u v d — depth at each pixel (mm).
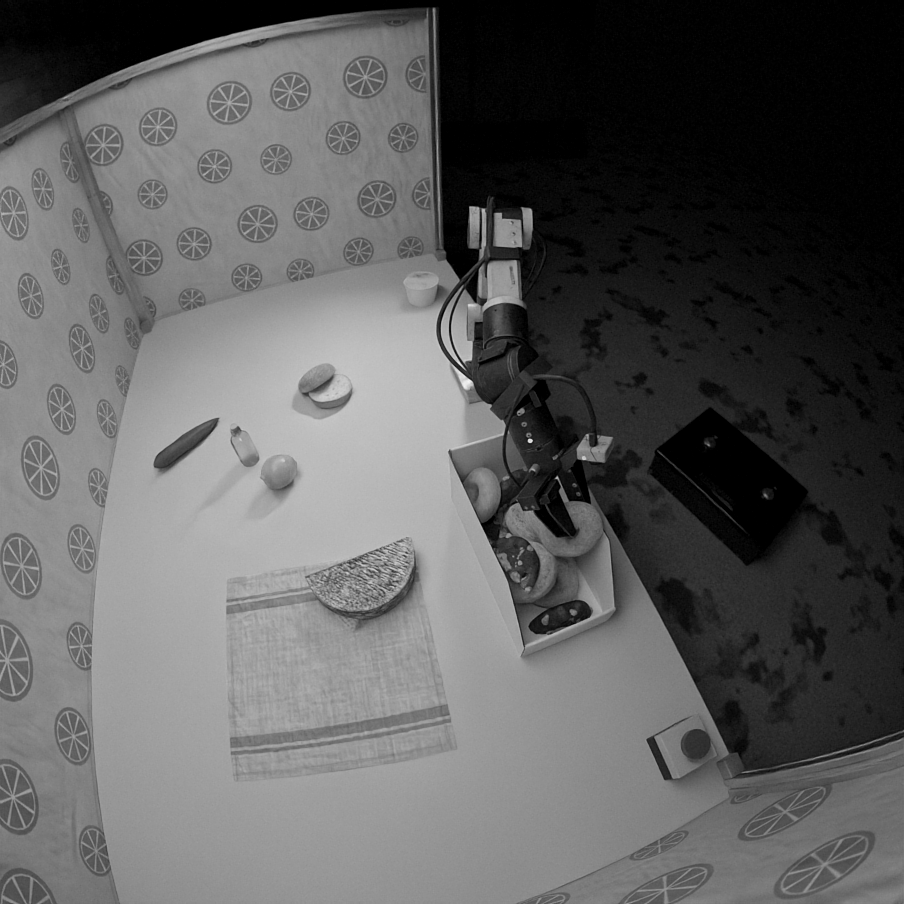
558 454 573
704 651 1476
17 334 588
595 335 2582
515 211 622
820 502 1851
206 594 713
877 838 165
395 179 1180
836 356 2564
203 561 751
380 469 877
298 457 896
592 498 833
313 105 954
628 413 2198
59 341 733
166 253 1097
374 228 1275
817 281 3228
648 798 519
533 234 3398
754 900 200
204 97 837
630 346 2525
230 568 745
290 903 429
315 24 782
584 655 657
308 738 580
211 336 1159
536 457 572
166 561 748
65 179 746
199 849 461
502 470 819
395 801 531
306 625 687
